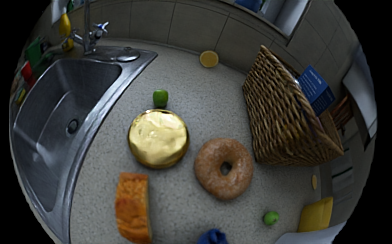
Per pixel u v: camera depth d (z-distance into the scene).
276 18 0.248
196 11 0.222
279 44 0.231
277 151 0.129
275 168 0.177
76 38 0.166
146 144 0.135
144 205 0.083
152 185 0.121
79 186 0.083
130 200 0.081
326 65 0.181
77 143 0.110
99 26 0.154
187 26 0.264
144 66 0.233
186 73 0.257
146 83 0.209
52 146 0.179
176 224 0.100
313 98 0.144
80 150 0.106
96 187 0.094
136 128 0.142
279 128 0.126
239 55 0.307
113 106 0.163
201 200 0.125
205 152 0.139
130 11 0.219
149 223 0.088
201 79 0.258
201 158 0.136
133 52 0.248
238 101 0.251
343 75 0.142
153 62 0.254
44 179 0.074
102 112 0.147
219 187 0.120
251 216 0.119
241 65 0.333
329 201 0.086
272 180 0.161
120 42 0.293
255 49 0.275
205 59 0.280
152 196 0.113
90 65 0.223
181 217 0.107
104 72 0.241
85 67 0.228
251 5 0.183
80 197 0.075
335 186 0.249
